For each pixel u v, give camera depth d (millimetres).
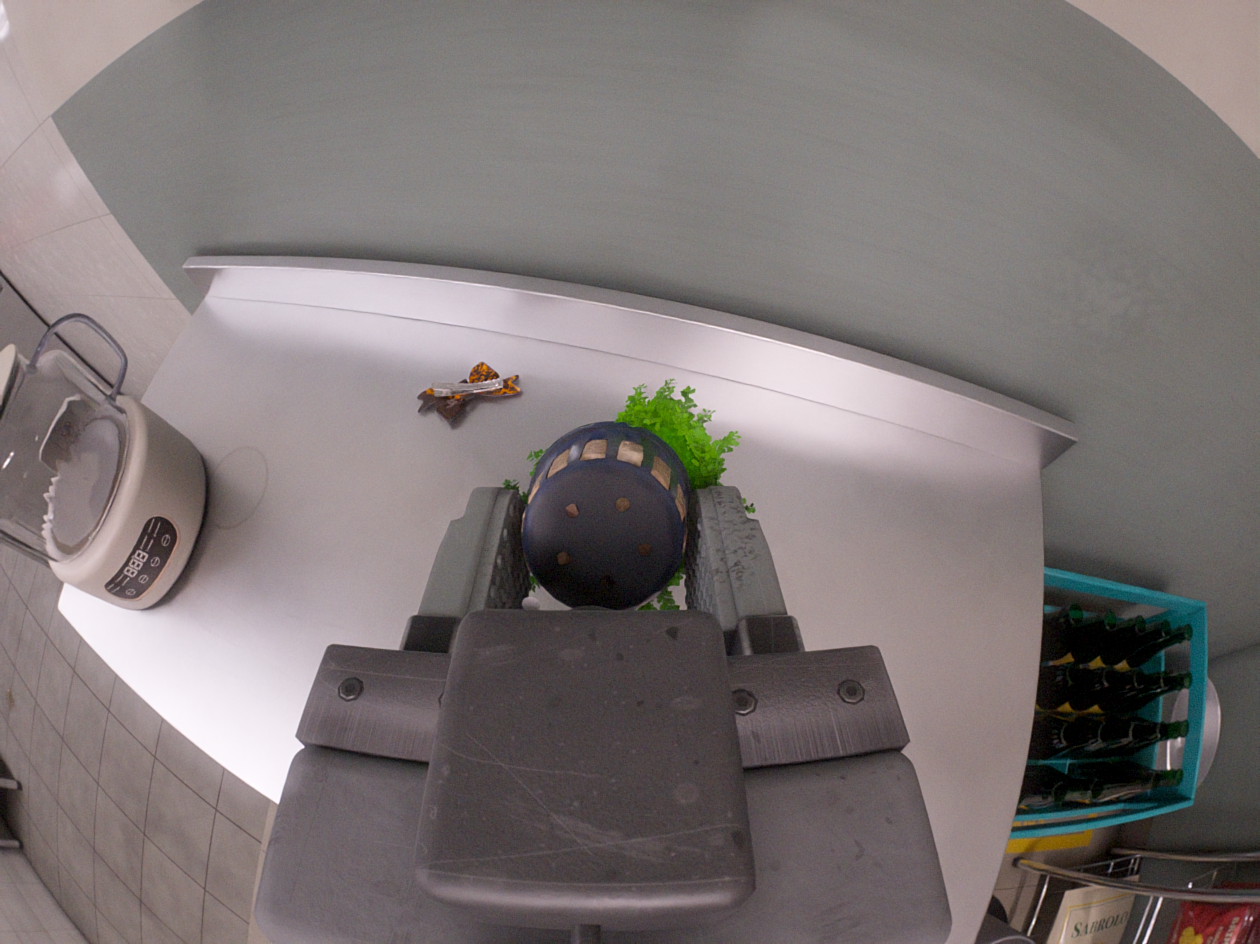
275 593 359
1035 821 913
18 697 967
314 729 67
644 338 410
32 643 1075
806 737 70
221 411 432
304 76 250
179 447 363
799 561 366
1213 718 587
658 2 191
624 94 249
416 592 361
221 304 497
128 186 355
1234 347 197
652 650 58
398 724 70
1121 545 488
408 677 77
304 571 367
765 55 206
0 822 641
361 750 66
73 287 618
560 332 430
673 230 337
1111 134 152
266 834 941
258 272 440
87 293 630
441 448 407
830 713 72
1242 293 162
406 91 264
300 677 333
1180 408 277
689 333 389
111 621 341
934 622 344
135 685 318
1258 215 112
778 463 397
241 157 325
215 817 940
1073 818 894
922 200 252
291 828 53
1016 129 184
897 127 217
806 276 339
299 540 377
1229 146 98
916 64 179
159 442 332
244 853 908
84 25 132
